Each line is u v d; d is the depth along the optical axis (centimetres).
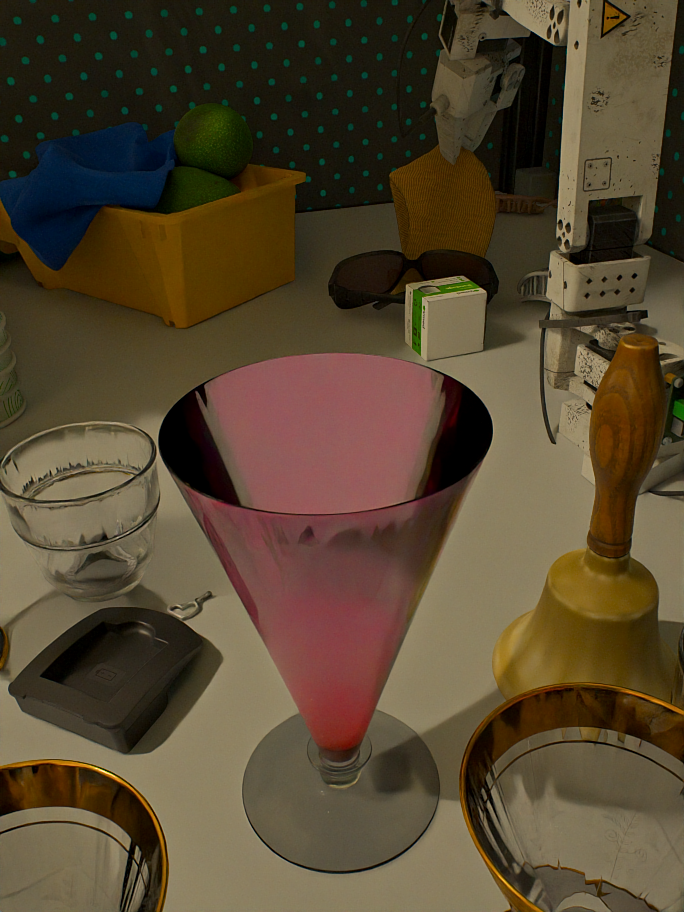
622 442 29.6
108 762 33.7
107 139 86.9
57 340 71.1
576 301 50.9
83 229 69.6
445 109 64.3
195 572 43.9
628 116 47.1
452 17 60.1
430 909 28.2
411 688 36.6
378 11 94.8
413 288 65.3
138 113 92.6
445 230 73.7
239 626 40.3
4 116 88.8
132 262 73.2
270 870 29.6
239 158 75.1
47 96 89.1
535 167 105.1
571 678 34.0
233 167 75.3
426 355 65.1
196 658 38.5
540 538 45.6
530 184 102.1
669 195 83.8
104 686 35.7
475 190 72.0
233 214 71.9
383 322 72.5
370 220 99.7
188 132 73.2
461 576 43.0
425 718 35.2
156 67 90.9
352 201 104.7
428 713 35.4
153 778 33.0
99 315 75.8
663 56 46.2
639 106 47.0
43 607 41.9
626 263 50.4
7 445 55.9
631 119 47.2
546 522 46.8
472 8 58.9
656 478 49.3
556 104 100.2
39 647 39.5
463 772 20.7
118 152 85.7
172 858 30.1
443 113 65.6
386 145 102.5
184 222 67.6
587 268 50.0
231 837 30.7
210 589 42.7
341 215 101.9
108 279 76.7
